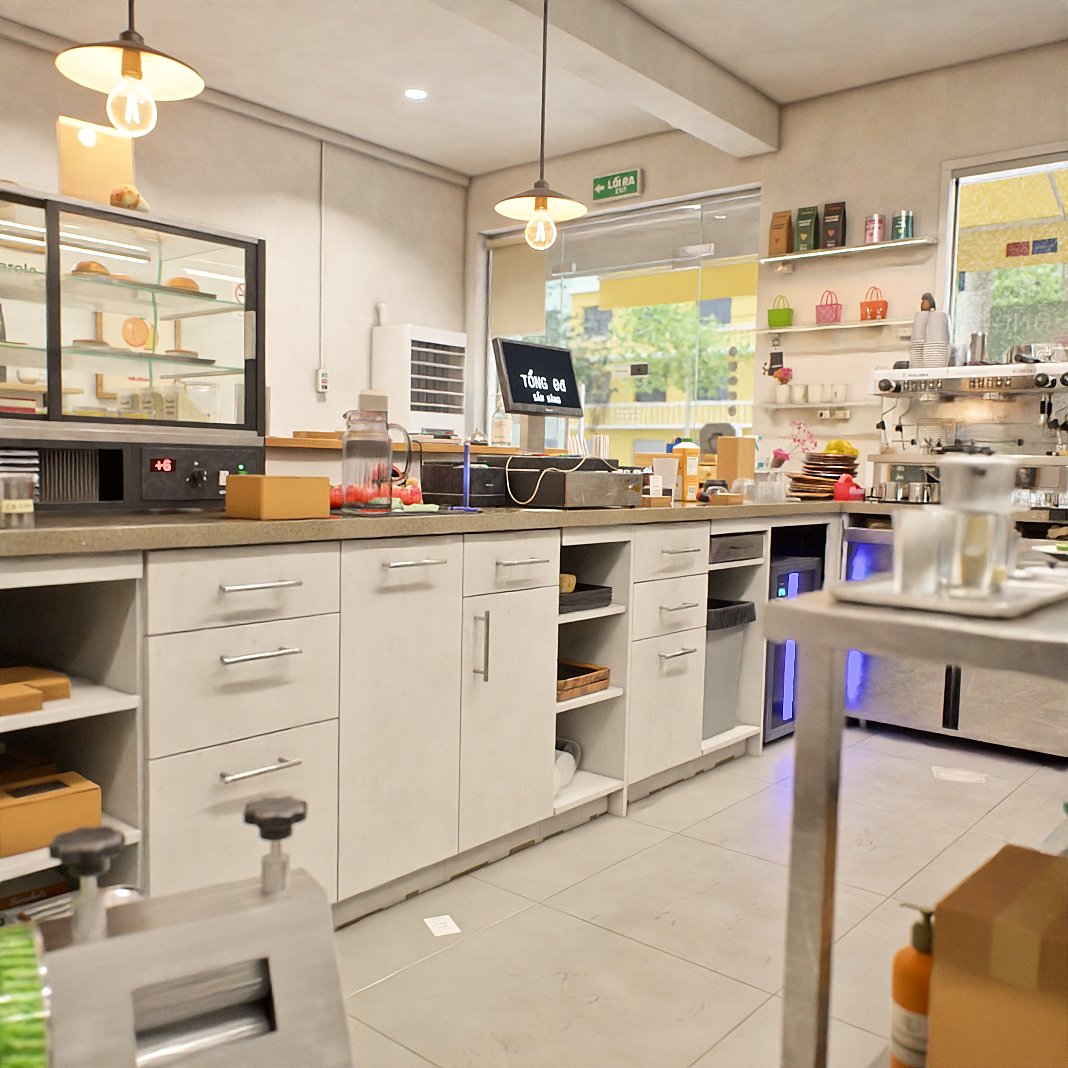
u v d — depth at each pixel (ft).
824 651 3.429
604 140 17.949
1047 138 13.546
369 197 18.605
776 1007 6.218
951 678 12.047
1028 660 2.919
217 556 5.974
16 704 5.239
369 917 7.311
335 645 6.706
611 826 9.268
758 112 15.465
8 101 13.698
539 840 8.837
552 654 8.512
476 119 17.007
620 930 7.198
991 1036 3.476
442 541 7.414
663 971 6.628
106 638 5.918
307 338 17.748
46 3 12.993
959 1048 3.552
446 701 7.559
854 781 10.783
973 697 11.797
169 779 5.829
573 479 8.777
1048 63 13.499
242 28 13.612
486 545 7.786
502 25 11.681
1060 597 3.636
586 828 9.202
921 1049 4.039
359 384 18.717
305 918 4.127
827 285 15.635
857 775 10.998
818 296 15.738
